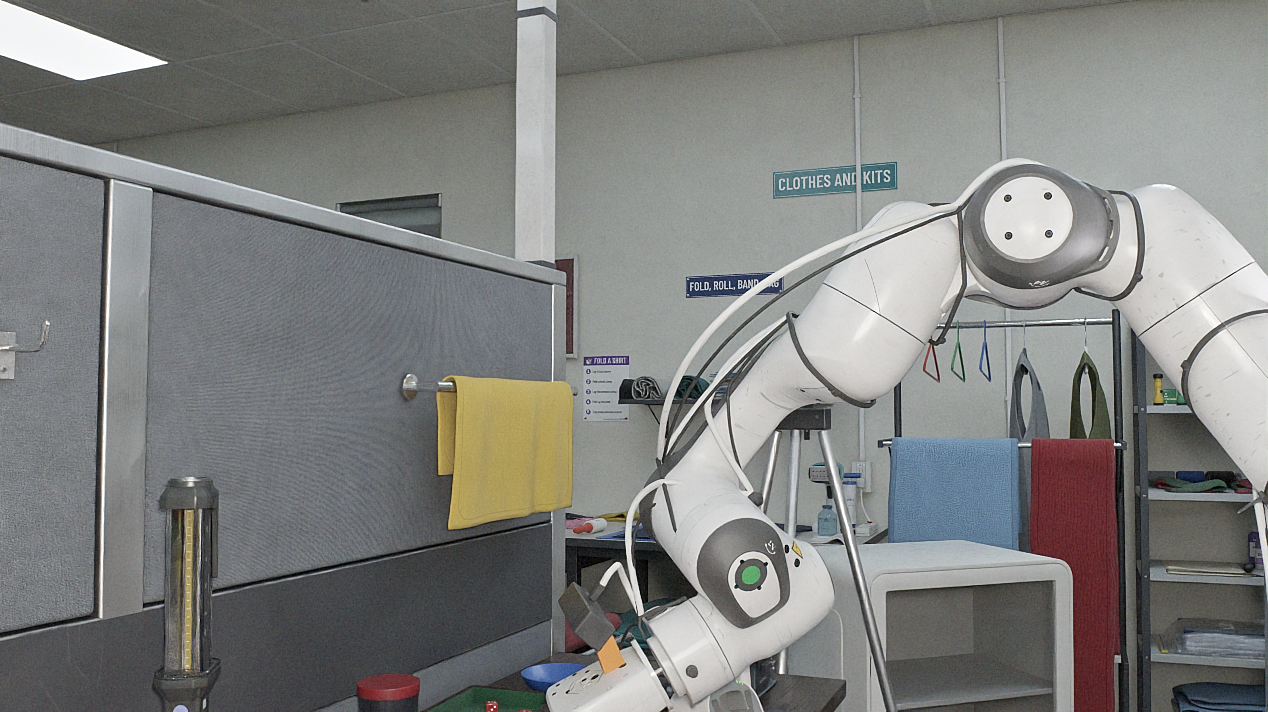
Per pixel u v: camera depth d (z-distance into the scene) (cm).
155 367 100.1
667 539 100.0
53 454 89.5
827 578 100.2
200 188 105.4
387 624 132.6
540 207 179.3
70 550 90.8
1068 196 81.9
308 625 118.9
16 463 86.2
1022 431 366.2
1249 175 356.8
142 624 97.4
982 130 392.7
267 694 112.5
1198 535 357.3
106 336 94.7
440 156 486.4
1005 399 383.2
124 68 445.9
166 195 101.9
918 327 91.8
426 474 142.1
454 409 143.0
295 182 519.2
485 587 154.9
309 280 121.0
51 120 528.5
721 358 428.1
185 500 88.6
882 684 197.1
